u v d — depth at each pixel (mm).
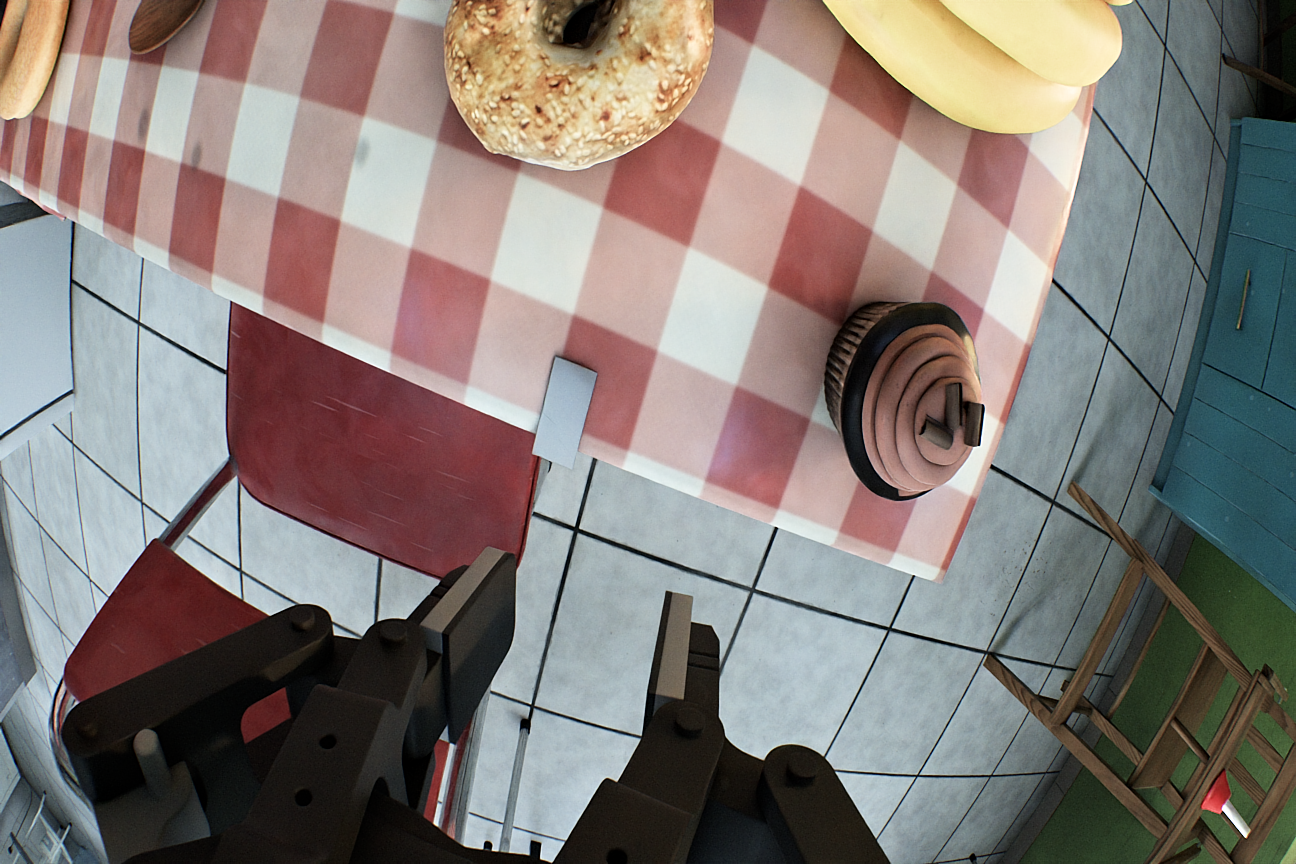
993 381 238
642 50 150
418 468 503
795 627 1182
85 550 839
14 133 96
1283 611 867
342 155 171
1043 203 218
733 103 191
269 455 472
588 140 161
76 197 134
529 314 200
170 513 882
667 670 94
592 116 156
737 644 1170
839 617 1194
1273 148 820
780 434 228
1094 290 1084
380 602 1023
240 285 175
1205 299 1159
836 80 193
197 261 166
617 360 210
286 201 171
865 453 194
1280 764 562
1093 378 1150
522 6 145
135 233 153
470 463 511
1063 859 1457
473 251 191
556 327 203
